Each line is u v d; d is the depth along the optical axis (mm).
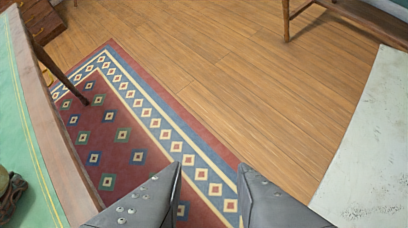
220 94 1393
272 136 1188
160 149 1293
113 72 1710
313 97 1243
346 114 1147
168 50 1695
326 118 1165
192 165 1204
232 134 1246
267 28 1589
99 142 1413
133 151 1325
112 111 1516
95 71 1771
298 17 1582
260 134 1209
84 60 1887
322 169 1043
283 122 1213
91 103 1602
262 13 1682
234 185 1103
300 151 1114
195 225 1046
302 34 1492
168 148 1285
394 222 303
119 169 1286
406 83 414
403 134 368
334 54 1354
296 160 1096
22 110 549
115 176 1269
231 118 1296
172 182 147
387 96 412
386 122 388
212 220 1042
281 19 1607
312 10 1591
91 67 1810
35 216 385
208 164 1187
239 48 1548
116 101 1552
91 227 97
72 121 1559
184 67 1571
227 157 1185
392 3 1360
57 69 1333
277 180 1071
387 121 388
